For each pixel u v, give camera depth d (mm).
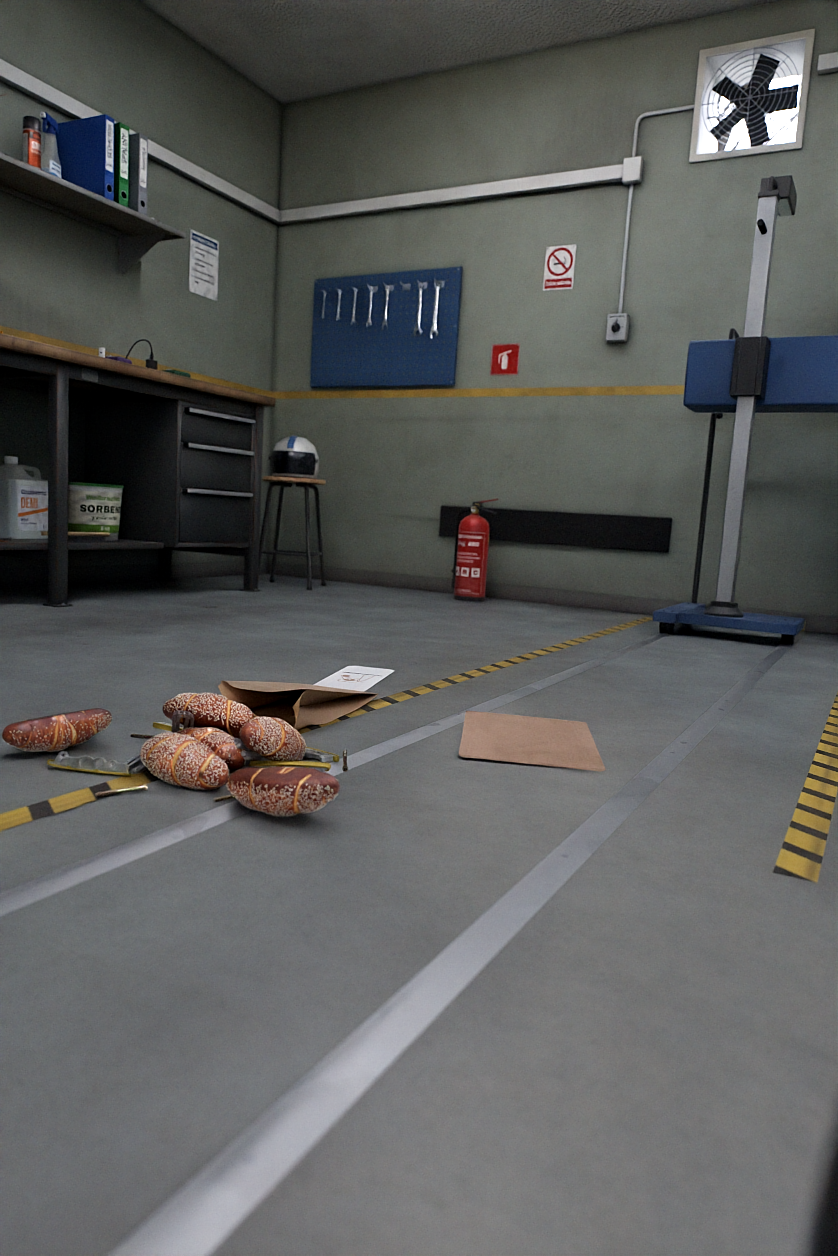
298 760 1384
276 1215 508
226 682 1655
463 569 4250
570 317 4192
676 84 3868
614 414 4135
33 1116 576
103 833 1065
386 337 4677
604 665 2570
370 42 4162
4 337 2795
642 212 3988
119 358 3289
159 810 1155
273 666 2236
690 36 3822
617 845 1128
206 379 4581
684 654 2896
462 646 2777
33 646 2316
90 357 3096
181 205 4288
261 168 4760
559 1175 552
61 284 3745
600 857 1084
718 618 3314
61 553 3134
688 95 3848
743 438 3267
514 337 4335
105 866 964
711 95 3953
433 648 2699
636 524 4112
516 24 3937
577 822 1206
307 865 1007
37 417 3719
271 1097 609
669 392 4004
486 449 4462
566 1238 504
